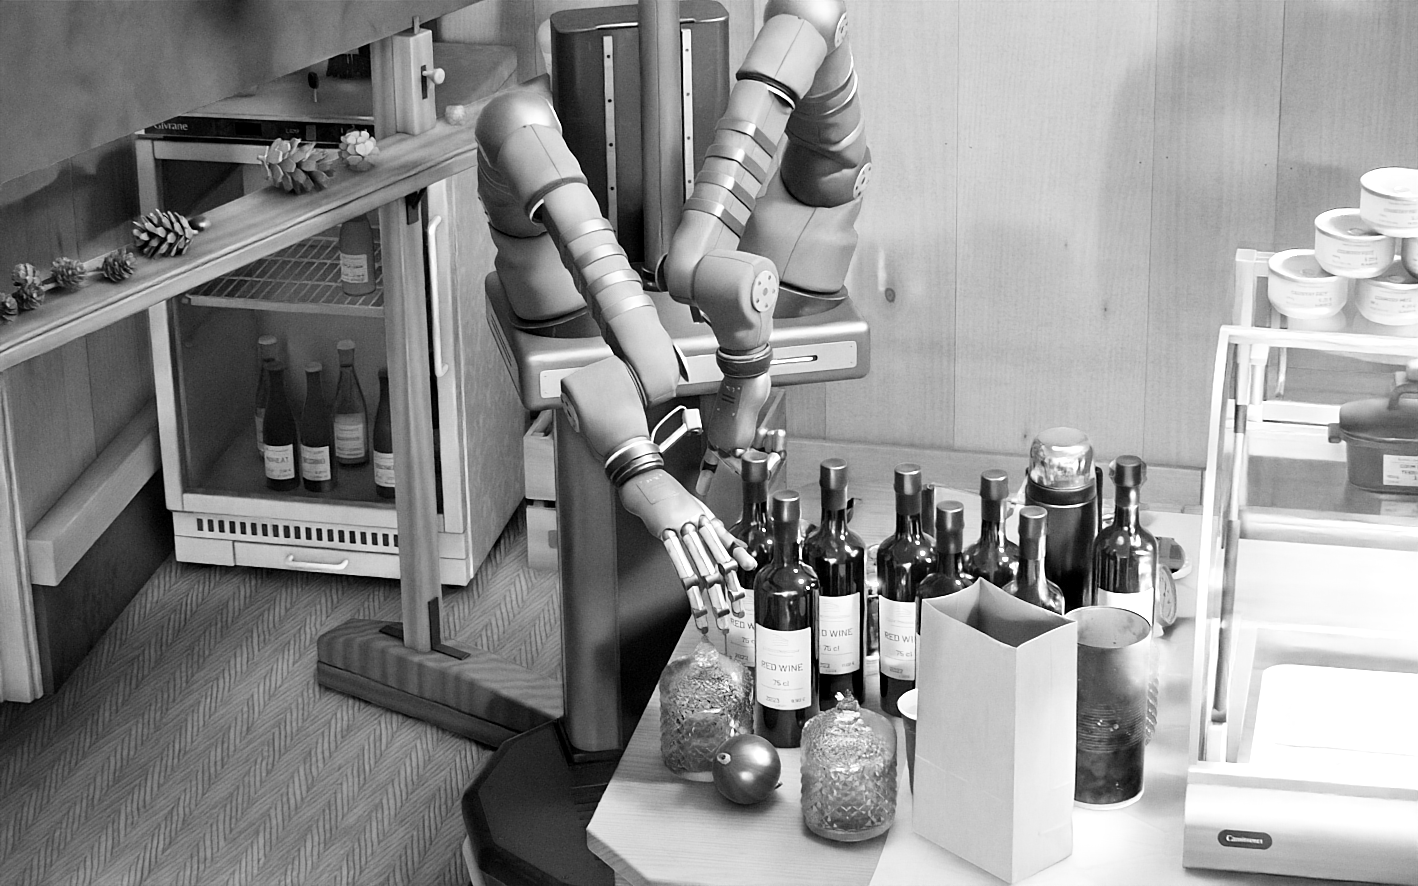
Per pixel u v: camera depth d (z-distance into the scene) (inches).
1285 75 222.56
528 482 230.85
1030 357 234.61
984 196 230.64
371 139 190.96
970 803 140.53
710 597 141.90
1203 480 234.71
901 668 152.33
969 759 139.66
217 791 205.70
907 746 146.01
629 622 184.76
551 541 232.22
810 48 154.35
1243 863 139.44
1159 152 226.64
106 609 225.36
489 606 228.32
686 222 151.84
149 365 233.36
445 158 192.70
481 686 208.25
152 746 211.03
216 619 227.17
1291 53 221.88
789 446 240.59
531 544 232.71
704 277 150.10
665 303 170.83
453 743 210.88
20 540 212.44
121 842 200.17
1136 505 150.64
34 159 173.26
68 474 220.37
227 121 218.03
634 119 173.70
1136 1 222.83
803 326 167.76
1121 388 234.04
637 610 184.58
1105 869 140.94
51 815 203.20
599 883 176.02
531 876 177.05
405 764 208.51
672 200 171.18
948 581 146.88
